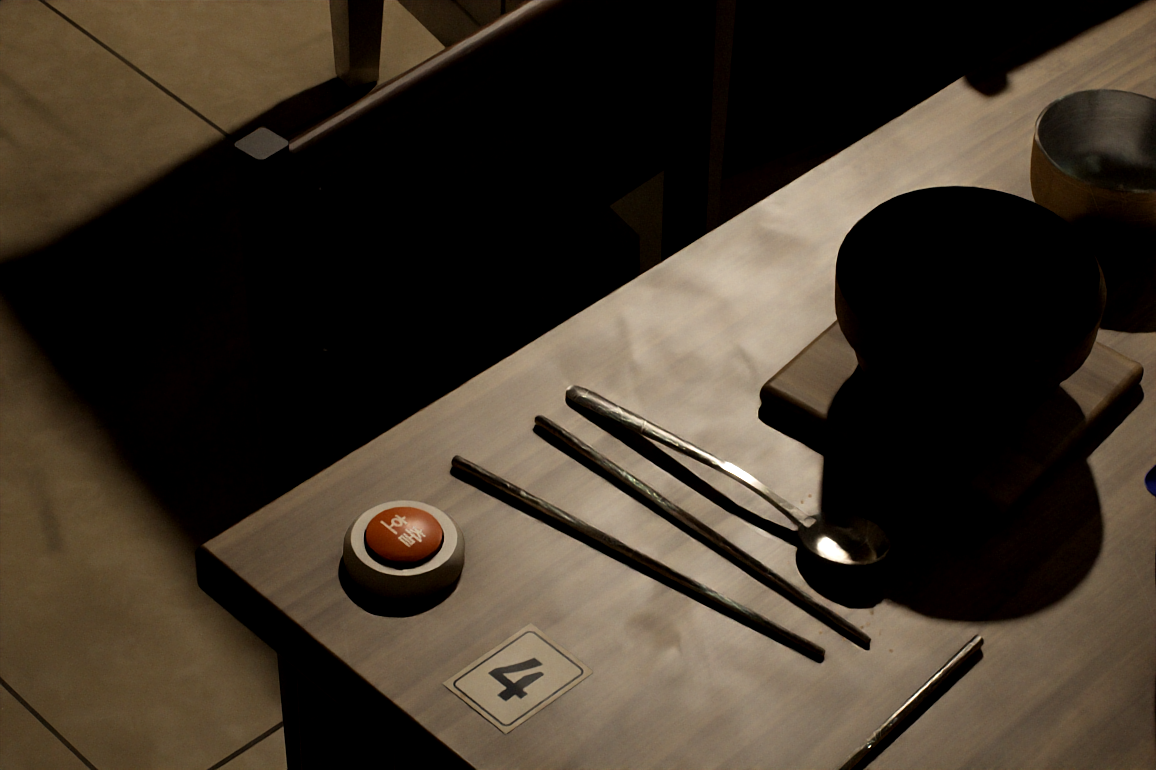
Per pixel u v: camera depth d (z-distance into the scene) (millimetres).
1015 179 1754
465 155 1654
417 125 1604
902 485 1553
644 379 1608
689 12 1767
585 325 1640
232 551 1498
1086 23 1880
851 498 1544
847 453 1570
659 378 1609
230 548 1499
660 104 1789
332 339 1642
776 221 1715
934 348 1501
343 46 2960
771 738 1417
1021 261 1606
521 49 1645
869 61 2629
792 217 1718
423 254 1671
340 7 2928
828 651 1462
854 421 1568
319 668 1458
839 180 1746
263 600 1475
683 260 1685
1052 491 1553
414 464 1551
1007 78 1831
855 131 2555
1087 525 1535
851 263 1549
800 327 1645
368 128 1571
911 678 1450
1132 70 1844
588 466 1555
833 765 1406
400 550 1477
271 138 1529
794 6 2689
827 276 1679
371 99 1574
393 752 1604
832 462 1564
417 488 1538
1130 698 1444
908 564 1509
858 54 2637
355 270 1626
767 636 1468
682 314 1650
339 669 1445
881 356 1523
